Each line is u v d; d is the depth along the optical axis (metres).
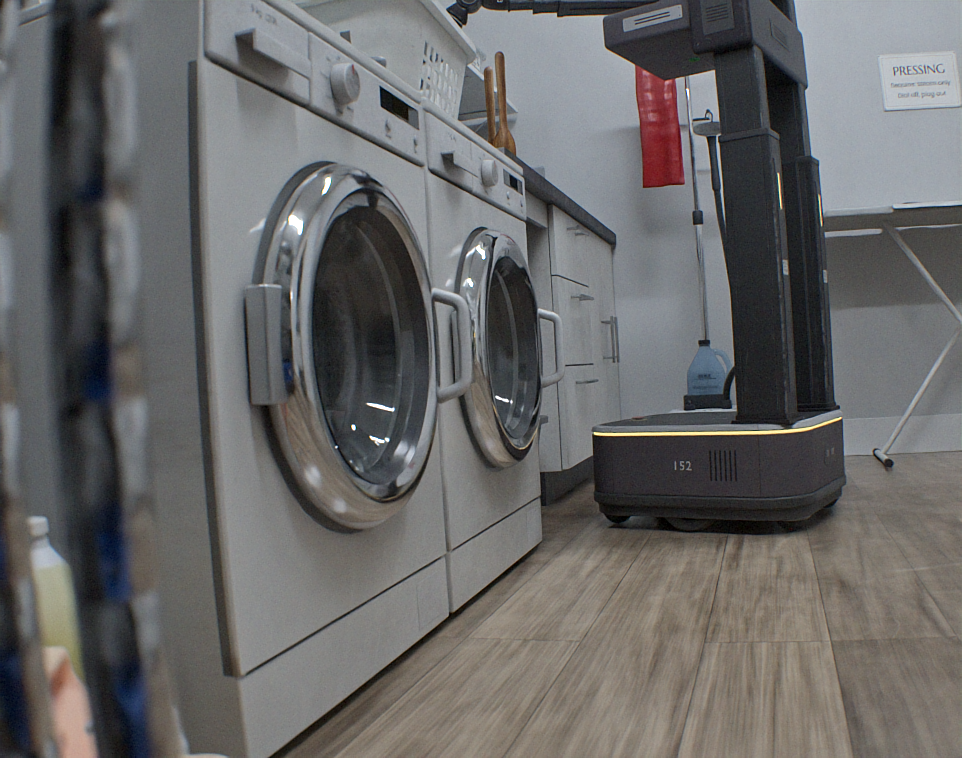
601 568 1.767
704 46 1.959
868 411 3.292
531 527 1.924
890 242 3.241
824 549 1.772
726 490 1.987
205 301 0.839
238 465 0.871
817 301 2.209
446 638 1.353
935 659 1.066
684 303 3.481
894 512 2.097
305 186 0.981
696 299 3.467
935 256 3.193
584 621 1.402
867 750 0.834
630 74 3.502
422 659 1.255
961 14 3.106
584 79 3.557
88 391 0.212
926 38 3.155
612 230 3.551
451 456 1.464
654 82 3.244
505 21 3.642
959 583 1.405
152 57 0.850
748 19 1.897
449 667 1.214
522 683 1.134
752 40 1.904
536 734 0.963
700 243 3.308
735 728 0.933
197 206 0.838
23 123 0.905
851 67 3.248
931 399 3.219
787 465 1.926
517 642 1.313
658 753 0.888
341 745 0.954
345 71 1.085
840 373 3.317
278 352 0.900
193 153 0.838
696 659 1.176
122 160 0.217
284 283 0.912
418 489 1.321
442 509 1.412
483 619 1.450
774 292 1.925
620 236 3.543
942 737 0.835
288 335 0.907
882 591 1.416
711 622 1.342
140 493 0.220
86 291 0.211
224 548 0.844
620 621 1.387
